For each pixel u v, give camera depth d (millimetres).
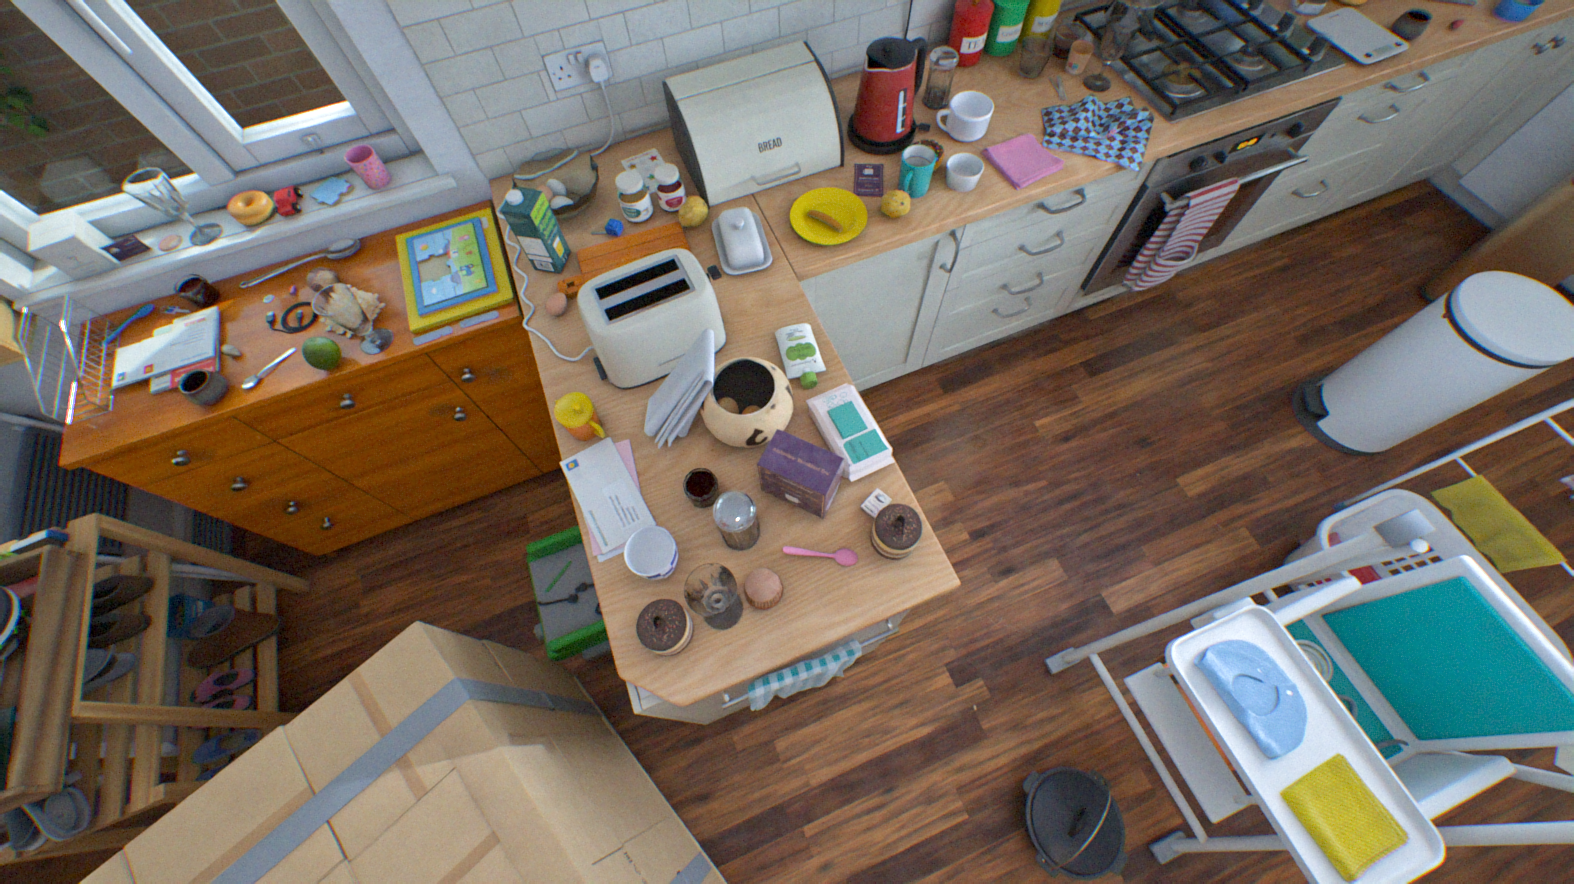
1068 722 1806
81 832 1345
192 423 1365
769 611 1098
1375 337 2363
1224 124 1622
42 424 1673
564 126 1575
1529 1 1772
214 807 996
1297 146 1877
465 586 2046
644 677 1055
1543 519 2028
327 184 1543
